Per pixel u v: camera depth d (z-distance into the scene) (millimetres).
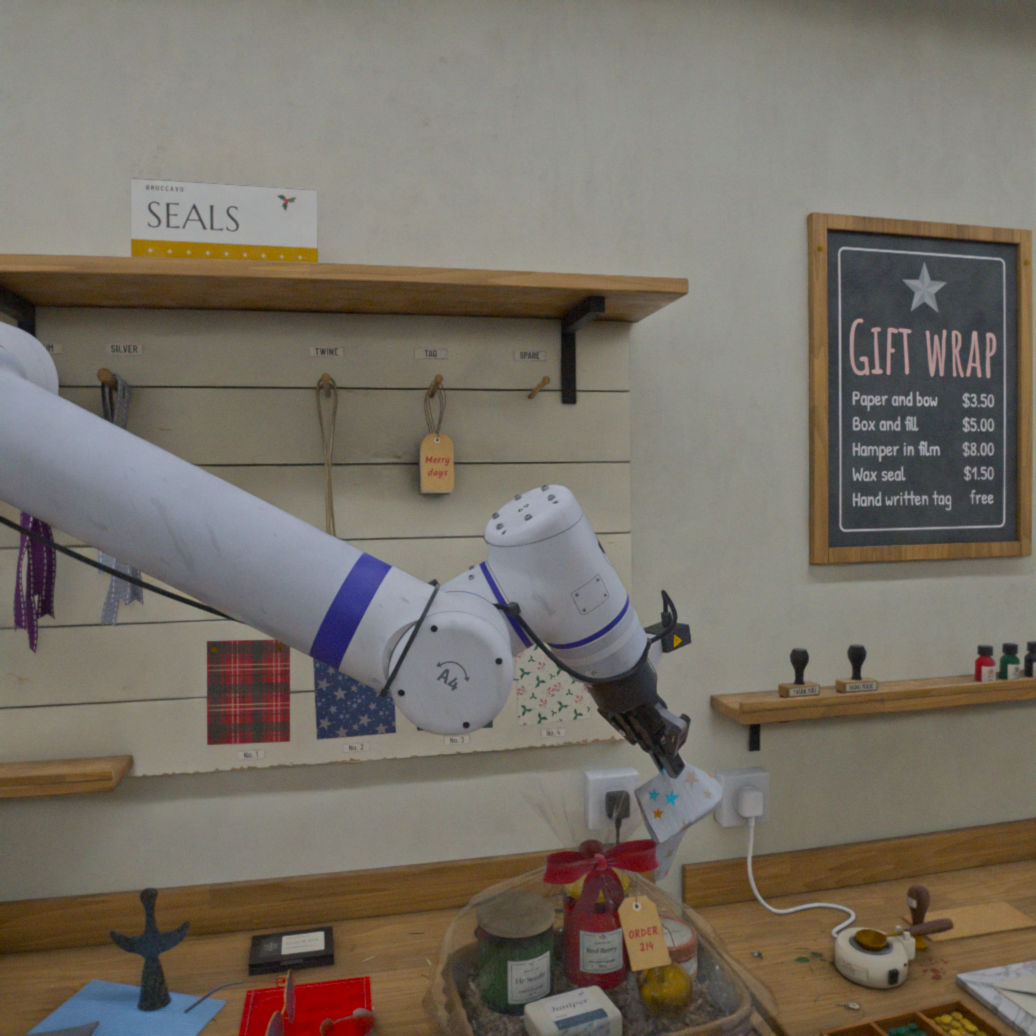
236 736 1154
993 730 1445
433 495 1202
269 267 973
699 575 1316
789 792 1363
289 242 1005
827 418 1331
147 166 1125
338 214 1181
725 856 1343
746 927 1251
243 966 1077
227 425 1139
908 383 1370
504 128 1227
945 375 1385
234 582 633
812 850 1360
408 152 1199
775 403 1334
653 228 1281
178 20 1126
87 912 1120
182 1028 944
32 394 648
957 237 1372
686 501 1307
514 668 1236
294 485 1161
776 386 1333
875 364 1356
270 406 1150
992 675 1356
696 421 1306
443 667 630
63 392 1093
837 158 1343
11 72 1084
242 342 1140
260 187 994
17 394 641
